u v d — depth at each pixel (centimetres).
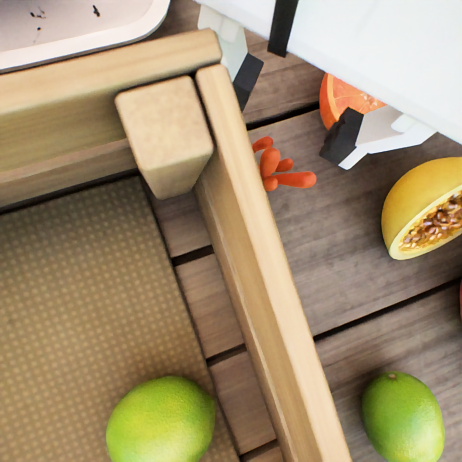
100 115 10.5
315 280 23.8
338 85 20.5
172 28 21.4
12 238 19.0
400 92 10.7
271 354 12.8
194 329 21.1
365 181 24.2
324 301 24.0
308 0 9.3
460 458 26.5
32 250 19.2
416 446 20.4
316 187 23.6
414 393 21.2
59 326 19.6
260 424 22.6
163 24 21.3
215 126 9.4
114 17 20.6
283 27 10.0
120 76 8.8
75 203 19.5
